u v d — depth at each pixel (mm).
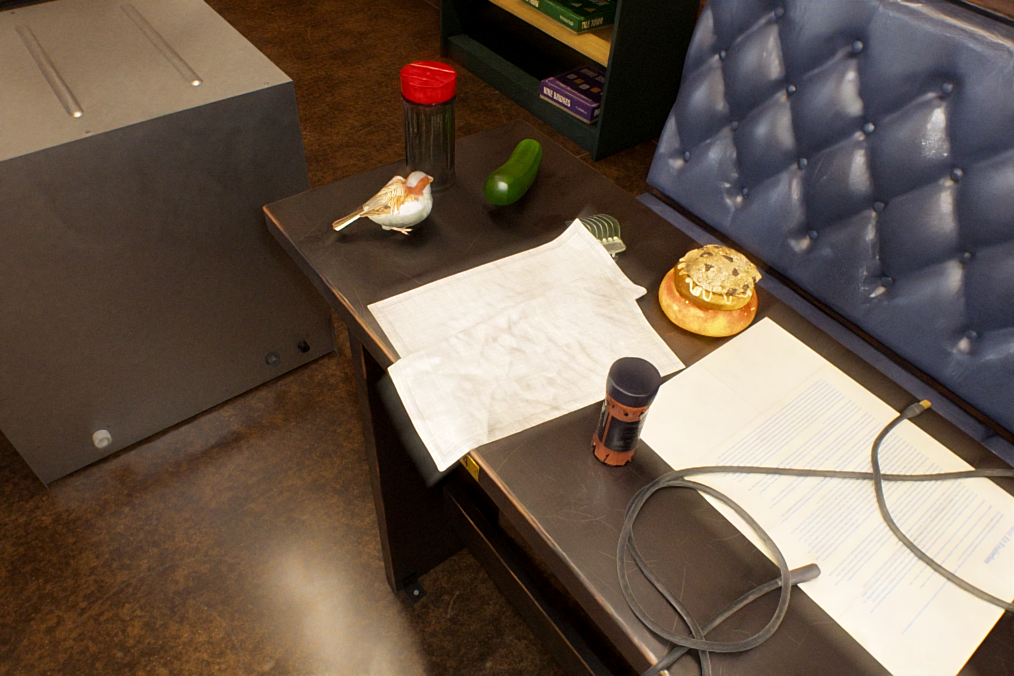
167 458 1814
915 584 570
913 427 685
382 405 1113
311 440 1879
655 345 742
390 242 839
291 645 1508
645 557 576
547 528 589
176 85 1417
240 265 1661
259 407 1945
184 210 1483
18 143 1244
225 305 1705
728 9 1184
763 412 688
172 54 1503
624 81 2708
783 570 556
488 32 3510
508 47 3401
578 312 761
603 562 571
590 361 721
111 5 1679
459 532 1454
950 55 950
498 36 3484
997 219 970
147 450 1827
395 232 853
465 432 650
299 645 1509
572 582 575
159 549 1641
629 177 2845
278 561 1639
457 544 1646
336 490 1778
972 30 922
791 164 1212
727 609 542
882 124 1064
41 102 1347
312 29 3662
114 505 1712
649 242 867
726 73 1235
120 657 1467
